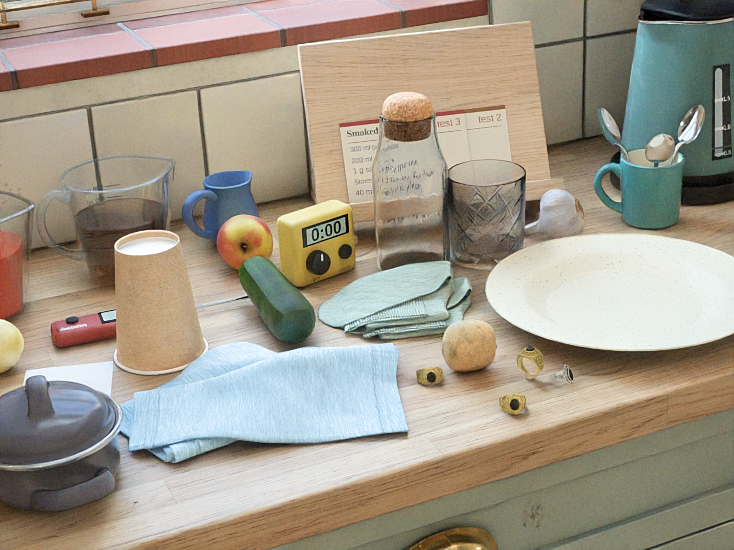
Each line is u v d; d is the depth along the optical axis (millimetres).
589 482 1166
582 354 1189
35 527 979
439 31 1498
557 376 1154
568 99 1714
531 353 1138
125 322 1190
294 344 1238
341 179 1481
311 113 1473
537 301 1277
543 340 1219
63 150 1457
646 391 1121
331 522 1019
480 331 1148
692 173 1507
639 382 1136
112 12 1595
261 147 1556
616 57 1721
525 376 1157
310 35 1537
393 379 1147
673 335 1170
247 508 989
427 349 1214
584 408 1100
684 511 1220
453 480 1055
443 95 1500
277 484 1018
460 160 1502
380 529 1075
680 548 1236
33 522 986
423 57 1495
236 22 1564
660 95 1494
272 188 1582
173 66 1485
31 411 986
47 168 1456
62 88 1441
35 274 1425
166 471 1043
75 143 1459
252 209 1455
